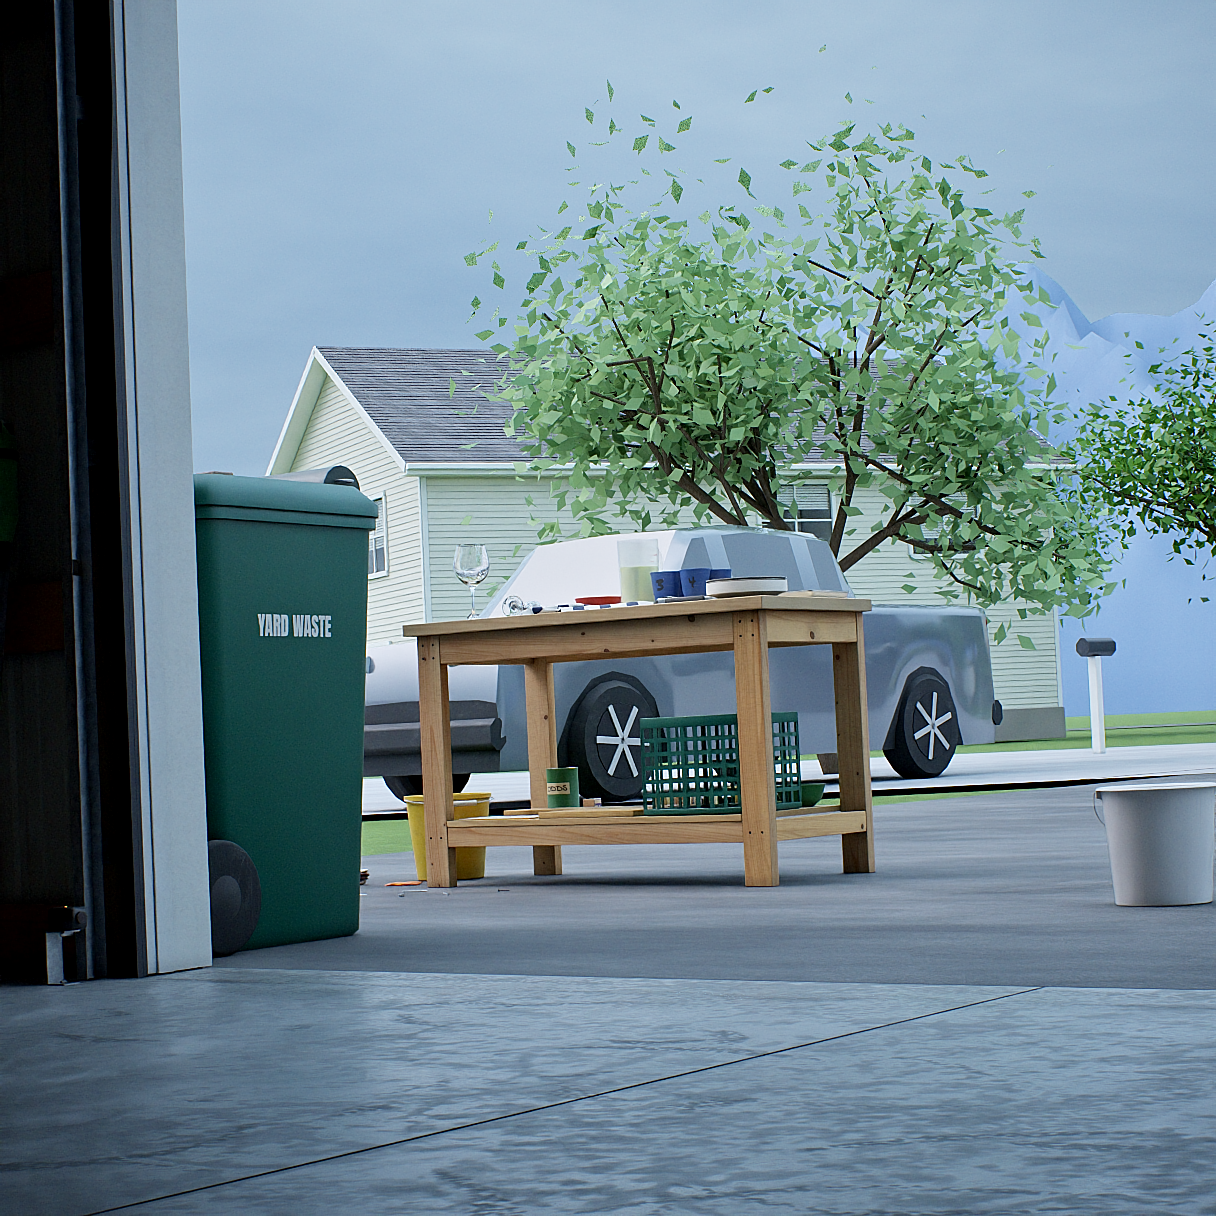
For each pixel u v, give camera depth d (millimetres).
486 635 7526
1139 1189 2273
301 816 5670
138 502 5036
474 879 7988
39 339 5179
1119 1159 2432
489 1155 2635
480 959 5030
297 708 5663
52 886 5189
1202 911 5368
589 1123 2824
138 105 5099
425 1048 3593
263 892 5557
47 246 5225
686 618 7101
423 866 8010
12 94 5296
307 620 5697
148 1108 3100
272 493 5586
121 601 5006
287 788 5630
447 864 7601
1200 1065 3048
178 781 5082
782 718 7208
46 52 5008
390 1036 3762
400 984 4578
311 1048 3654
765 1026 3671
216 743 5446
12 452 5076
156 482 5088
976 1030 3503
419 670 7675
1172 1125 2616
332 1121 2926
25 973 5170
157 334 5117
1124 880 5606
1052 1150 2502
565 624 7346
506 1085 3168
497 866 8754
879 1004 3888
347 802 5807
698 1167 2504
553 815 7380
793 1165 2490
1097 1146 2512
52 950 4888
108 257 5041
